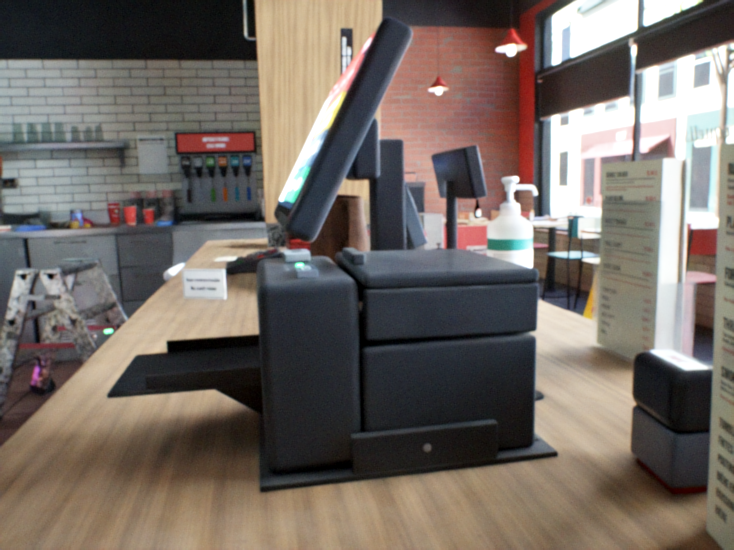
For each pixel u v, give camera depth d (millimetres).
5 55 4139
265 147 2266
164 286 1203
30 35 4150
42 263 3747
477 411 392
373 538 311
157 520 334
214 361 436
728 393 280
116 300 3125
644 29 4814
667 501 337
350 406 375
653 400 353
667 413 338
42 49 4178
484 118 7070
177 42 4340
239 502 352
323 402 371
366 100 543
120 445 437
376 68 541
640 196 574
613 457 395
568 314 836
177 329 813
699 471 339
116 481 381
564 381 552
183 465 402
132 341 752
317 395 370
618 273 617
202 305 984
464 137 7060
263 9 2109
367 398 377
